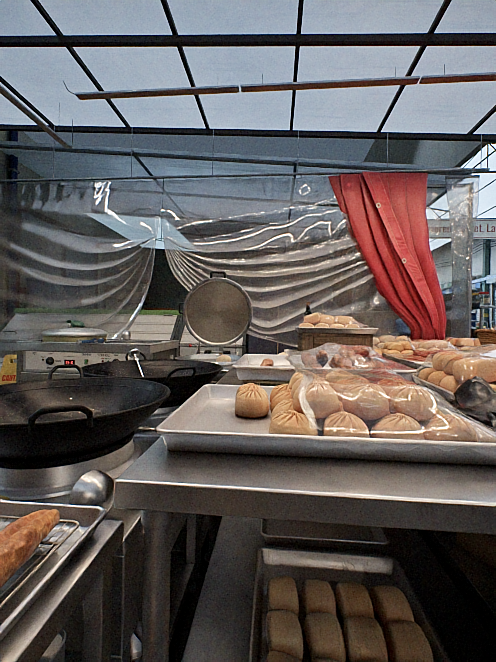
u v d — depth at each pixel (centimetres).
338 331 225.6
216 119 318.4
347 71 247.7
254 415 71.4
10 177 394.4
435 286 291.9
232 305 270.6
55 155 382.6
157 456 51.2
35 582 38.4
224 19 212.5
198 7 205.6
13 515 49.7
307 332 228.6
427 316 289.9
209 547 127.9
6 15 221.3
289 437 50.0
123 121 327.6
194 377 127.7
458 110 281.1
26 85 289.6
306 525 118.2
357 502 40.4
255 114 306.4
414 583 92.6
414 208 296.2
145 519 45.3
